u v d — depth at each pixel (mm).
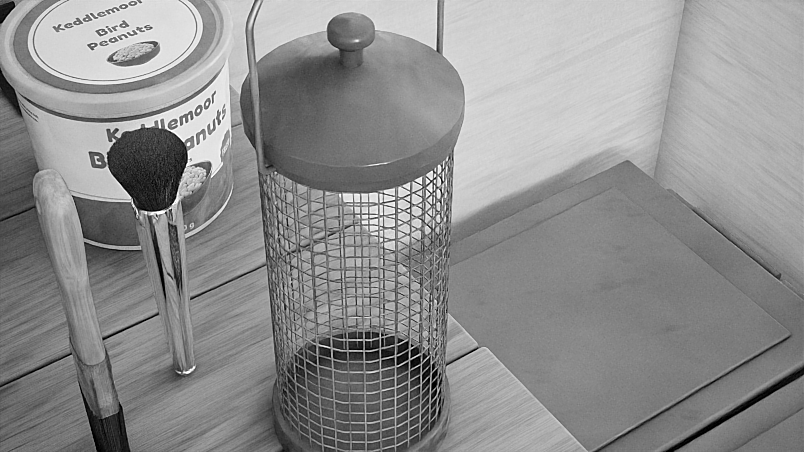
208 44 759
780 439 1136
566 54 1304
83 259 575
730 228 1448
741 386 1184
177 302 692
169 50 754
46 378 735
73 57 749
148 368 740
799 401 1172
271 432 709
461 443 703
